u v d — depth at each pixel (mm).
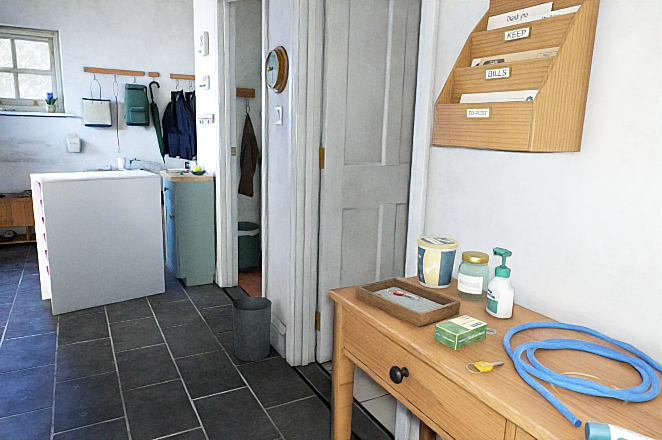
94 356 2413
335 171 2235
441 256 1166
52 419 1900
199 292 3371
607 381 766
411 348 882
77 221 2900
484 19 1133
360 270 2454
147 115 4969
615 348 885
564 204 1001
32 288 3348
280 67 2196
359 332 1079
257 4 3815
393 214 2501
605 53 904
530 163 1069
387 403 2077
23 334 2635
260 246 4177
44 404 1995
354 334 1099
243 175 3934
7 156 4592
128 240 3122
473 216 1234
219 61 3174
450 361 816
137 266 3190
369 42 2231
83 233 2934
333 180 2237
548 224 1039
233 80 3243
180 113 5147
